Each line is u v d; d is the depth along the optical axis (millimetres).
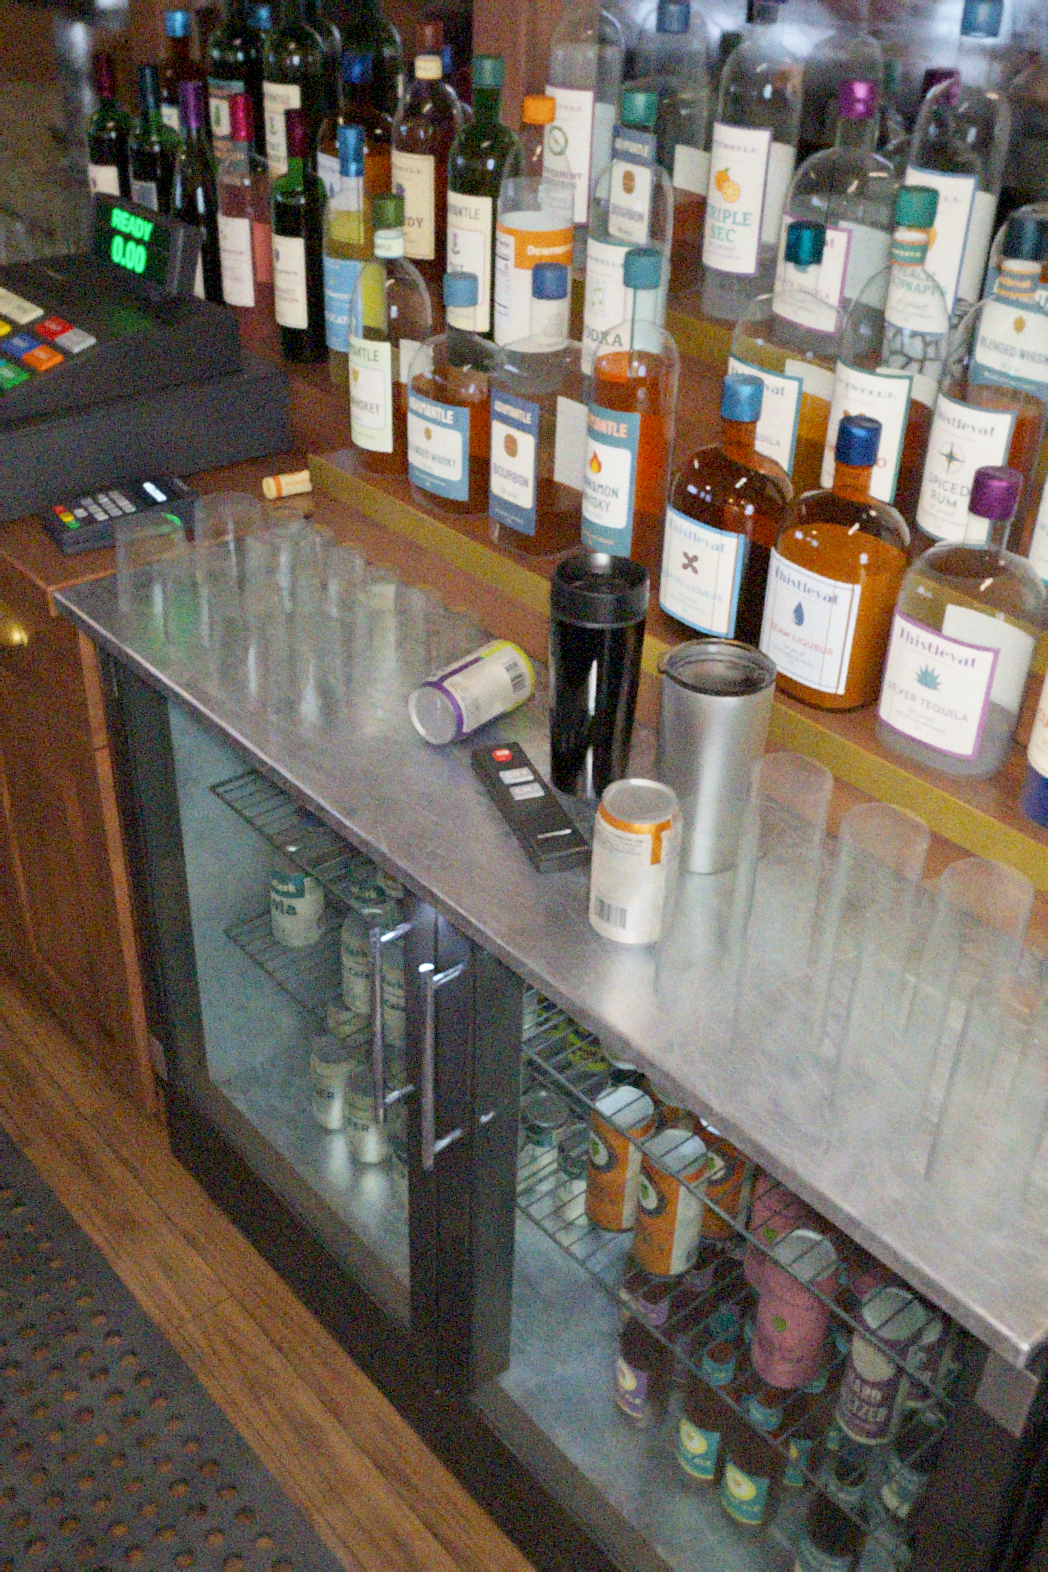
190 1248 2100
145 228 1892
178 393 1896
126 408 1856
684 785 1244
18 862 2233
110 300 1953
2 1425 1860
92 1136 2263
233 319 1927
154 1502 1788
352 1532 1772
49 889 2150
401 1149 1902
